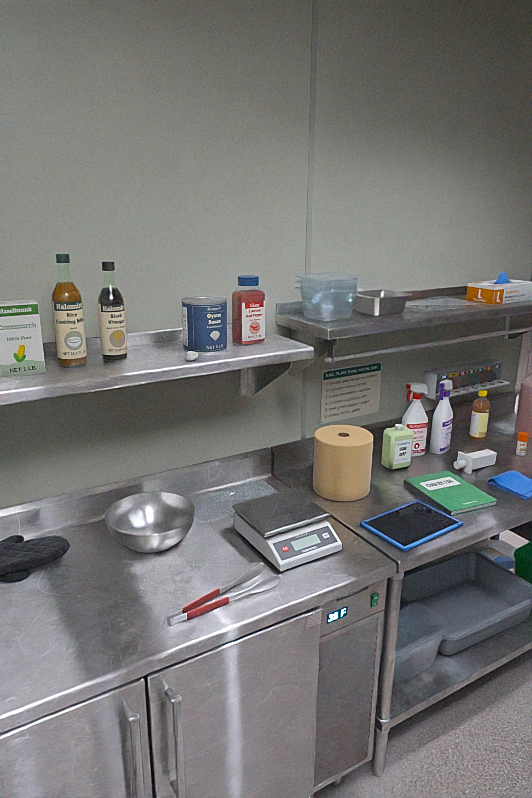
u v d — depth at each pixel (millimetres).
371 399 2388
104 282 1720
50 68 1505
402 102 2081
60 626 1406
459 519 1891
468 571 2656
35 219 1582
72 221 1631
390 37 1985
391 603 1801
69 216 1623
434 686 2080
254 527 1679
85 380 1464
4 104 1475
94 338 1737
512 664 2525
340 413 2323
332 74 1913
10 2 1425
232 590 1540
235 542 1755
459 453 2226
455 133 2242
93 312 1728
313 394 2233
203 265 1864
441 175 2263
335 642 1677
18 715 1177
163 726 1380
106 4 1530
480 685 2414
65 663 1294
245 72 1765
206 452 2059
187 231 1807
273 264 1992
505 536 3489
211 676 1414
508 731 2206
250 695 1501
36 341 1482
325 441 1967
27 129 1515
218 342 1712
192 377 1951
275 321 2056
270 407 2147
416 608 2278
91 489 1851
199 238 1833
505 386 2821
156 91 1651
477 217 2422
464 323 2555
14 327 1448
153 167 1703
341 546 1701
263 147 1859
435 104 2157
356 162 2051
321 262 2089
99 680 1255
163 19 1610
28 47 1468
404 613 2370
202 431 2027
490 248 2511
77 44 1521
